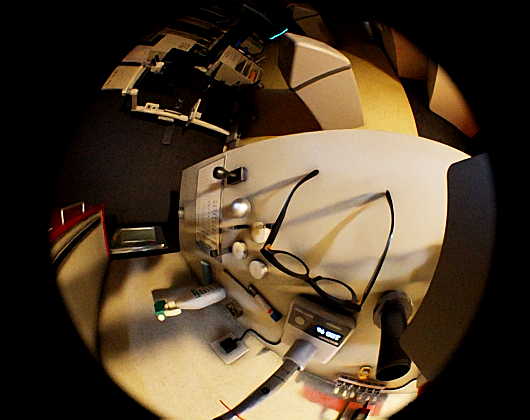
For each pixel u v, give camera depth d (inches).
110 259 13.87
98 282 6.67
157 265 21.19
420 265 3.83
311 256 7.94
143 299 11.62
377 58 15.04
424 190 3.69
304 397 4.53
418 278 3.80
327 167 7.06
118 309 6.97
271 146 9.56
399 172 4.54
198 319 12.99
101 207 11.10
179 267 23.45
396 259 4.80
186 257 25.92
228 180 12.17
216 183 14.68
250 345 11.10
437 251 3.16
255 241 10.97
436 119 11.19
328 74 14.27
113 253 16.91
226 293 14.92
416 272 3.94
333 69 12.90
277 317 9.27
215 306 16.36
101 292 6.58
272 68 50.63
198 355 7.87
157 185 48.20
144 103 26.83
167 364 4.98
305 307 6.91
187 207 23.11
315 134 7.30
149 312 10.21
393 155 4.60
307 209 8.03
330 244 7.19
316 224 7.70
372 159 5.40
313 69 13.70
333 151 6.73
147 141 37.41
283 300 9.38
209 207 15.95
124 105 18.23
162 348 6.52
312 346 6.13
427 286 3.31
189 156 57.73
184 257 27.31
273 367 8.41
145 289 13.66
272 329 10.29
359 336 5.52
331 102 22.47
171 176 53.02
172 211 57.36
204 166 17.31
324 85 17.54
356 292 6.10
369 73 21.62
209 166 16.10
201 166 18.40
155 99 30.37
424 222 3.80
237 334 12.39
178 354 6.88
